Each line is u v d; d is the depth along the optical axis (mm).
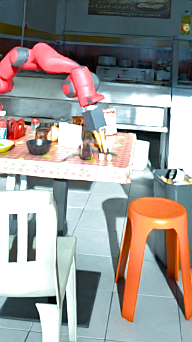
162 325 1717
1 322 1677
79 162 1599
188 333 1678
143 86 3606
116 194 3268
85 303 1823
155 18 8073
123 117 3655
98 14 8158
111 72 7485
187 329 1702
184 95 3586
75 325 1552
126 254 2047
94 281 2001
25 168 1576
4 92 2209
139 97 3611
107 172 1553
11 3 5504
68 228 2595
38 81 3686
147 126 3609
